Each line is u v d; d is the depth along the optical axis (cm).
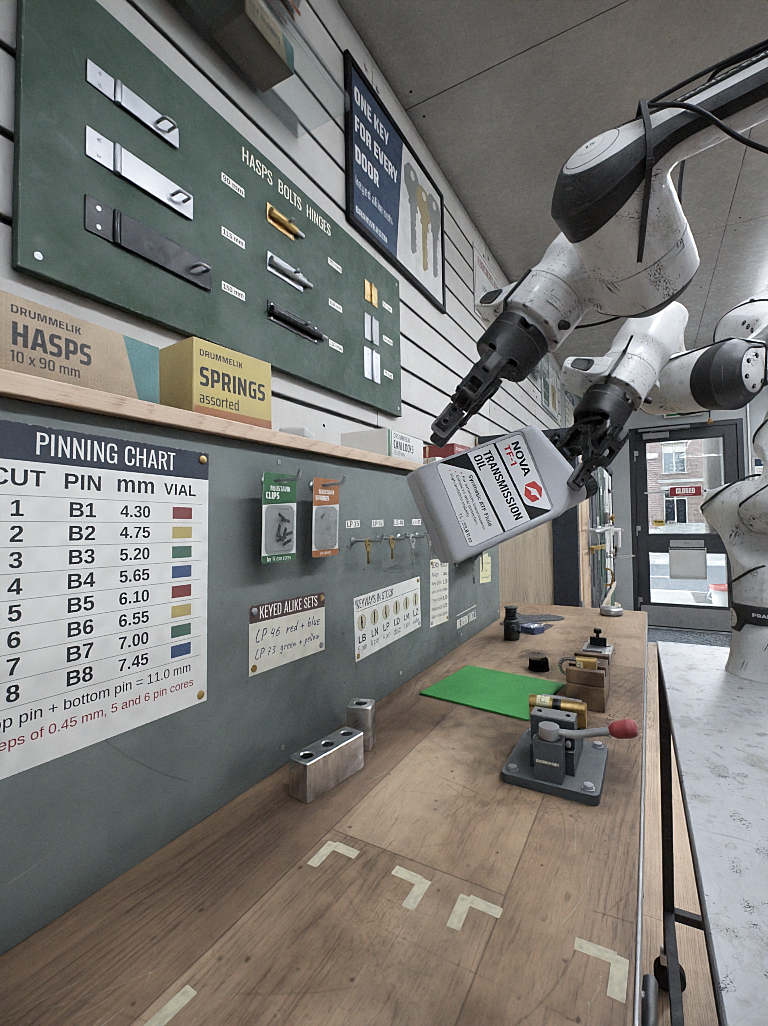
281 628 60.9
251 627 56.4
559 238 54.7
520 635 121.7
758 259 227.4
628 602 497.8
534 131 150.1
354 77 115.3
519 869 42.0
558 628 133.5
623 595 500.3
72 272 55.9
